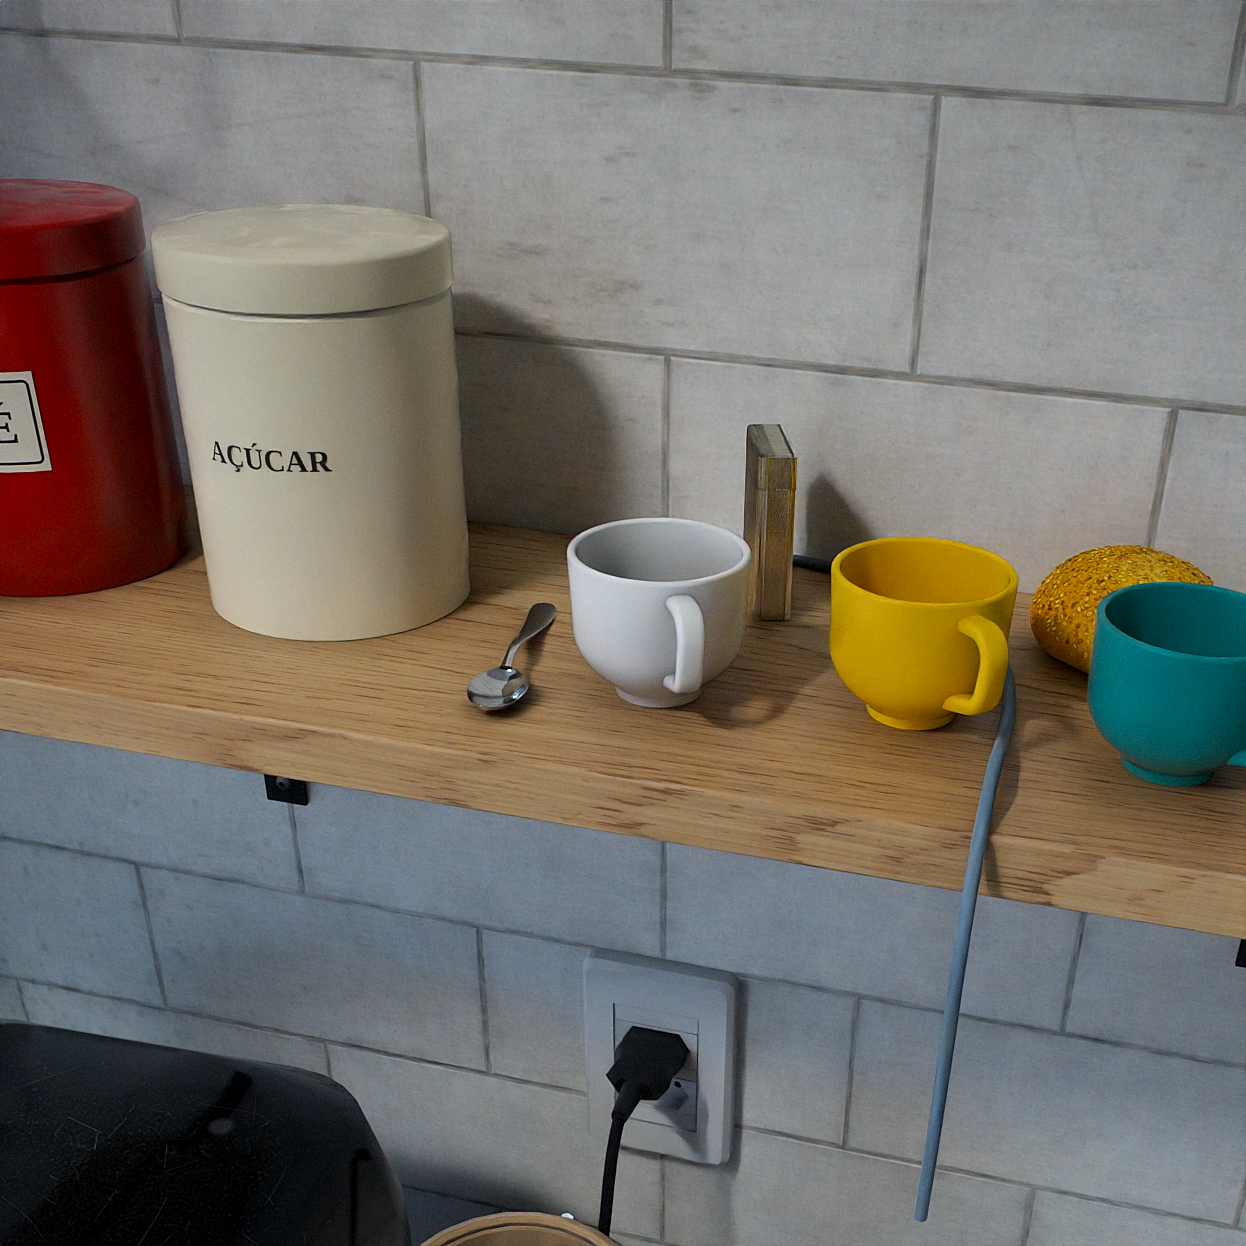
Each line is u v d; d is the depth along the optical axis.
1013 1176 0.807
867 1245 0.860
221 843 0.830
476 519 0.691
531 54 0.584
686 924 0.778
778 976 0.779
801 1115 0.823
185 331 0.531
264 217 0.549
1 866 0.883
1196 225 0.556
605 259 0.617
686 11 0.563
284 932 0.852
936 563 0.545
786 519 0.586
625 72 0.579
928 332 0.599
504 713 0.535
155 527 0.620
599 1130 0.849
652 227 0.606
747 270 0.605
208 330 0.524
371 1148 0.709
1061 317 0.584
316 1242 0.657
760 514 0.584
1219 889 0.465
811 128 0.572
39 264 0.546
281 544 0.559
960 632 0.499
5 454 0.574
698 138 0.584
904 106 0.561
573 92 0.587
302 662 0.564
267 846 0.823
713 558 0.550
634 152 0.593
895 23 0.548
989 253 0.579
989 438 0.614
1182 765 0.490
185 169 0.643
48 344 0.560
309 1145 0.678
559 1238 0.628
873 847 0.489
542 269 0.625
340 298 0.516
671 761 0.510
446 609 0.601
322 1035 0.886
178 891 0.857
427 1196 0.934
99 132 0.644
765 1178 0.854
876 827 0.485
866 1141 0.821
